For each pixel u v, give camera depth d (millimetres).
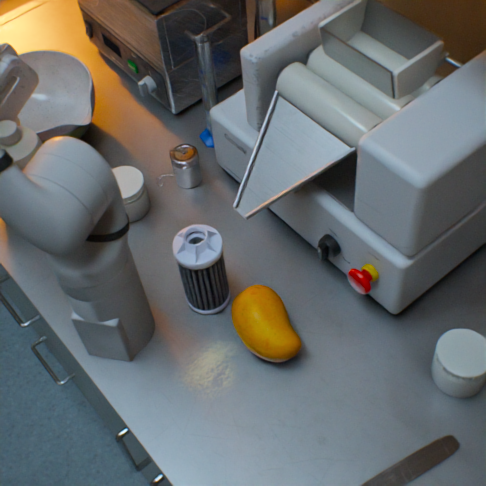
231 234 1079
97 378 956
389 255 879
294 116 923
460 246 950
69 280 826
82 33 1397
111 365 965
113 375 956
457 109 816
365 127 857
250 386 930
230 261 1050
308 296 1003
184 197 1130
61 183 724
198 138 1205
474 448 861
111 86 1300
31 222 721
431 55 863
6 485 1811
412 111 820
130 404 930
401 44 916
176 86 1189
